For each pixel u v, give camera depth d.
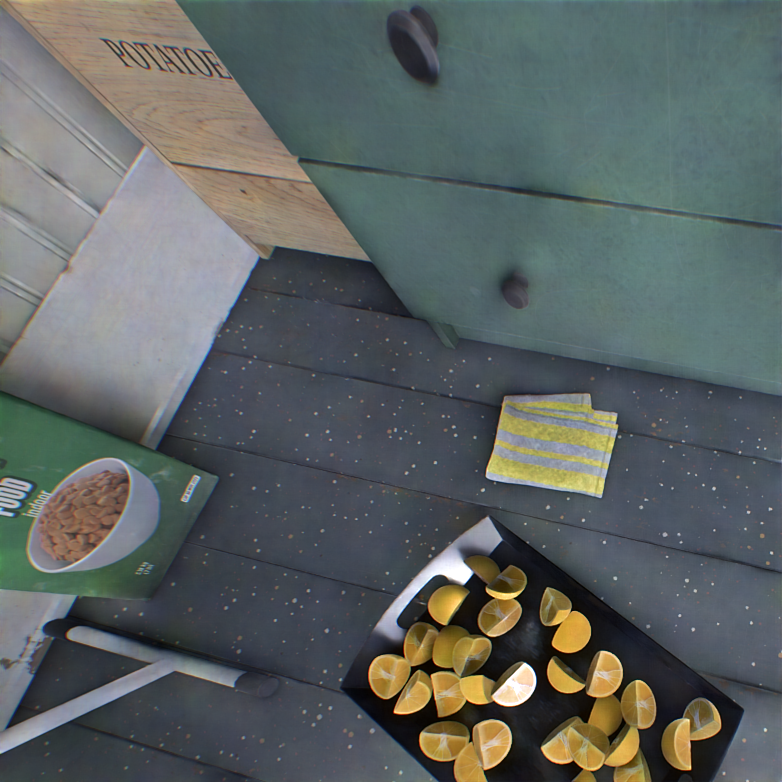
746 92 0.273
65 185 0.529
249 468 0.645
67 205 0.534
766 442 0.612
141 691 0.574
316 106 0.346
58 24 0.449
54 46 0.472
